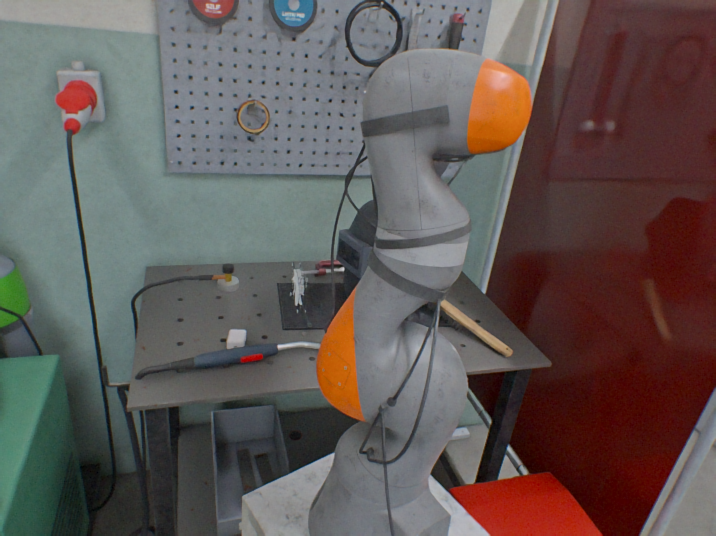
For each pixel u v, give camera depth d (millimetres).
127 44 1324
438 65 669
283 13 1353
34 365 1321
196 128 1444
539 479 1412
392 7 1387
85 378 1723
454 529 1019
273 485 1069
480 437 2287
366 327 770
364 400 785
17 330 1379
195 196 1544
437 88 664
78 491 1516
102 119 1336
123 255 1568
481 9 1523
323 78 1473
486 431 2324
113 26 1302
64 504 1354
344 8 1406
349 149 1589
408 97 676
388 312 758
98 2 1272
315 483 1083
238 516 1485
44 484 1197
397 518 858
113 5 1283
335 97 1507
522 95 678
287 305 1452
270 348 1230
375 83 697
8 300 1333
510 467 2152
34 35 1265
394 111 687
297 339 1320
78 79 1280
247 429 1802
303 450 1815
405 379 757
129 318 1667
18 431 1130
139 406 1063
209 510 1574
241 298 1469
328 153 1577
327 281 1607
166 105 1397
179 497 1604
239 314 1396
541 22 1589
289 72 1442
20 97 1315
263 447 1805
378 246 756
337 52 1452
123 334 1687
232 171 1525
